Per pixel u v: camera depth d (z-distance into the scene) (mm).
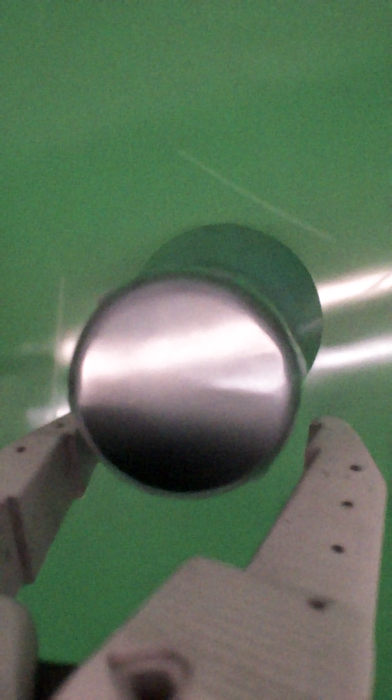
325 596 61
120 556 211
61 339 201
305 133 182
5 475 87
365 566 67
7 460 91
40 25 187
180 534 207
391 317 187
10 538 83
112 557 211
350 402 192
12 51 189
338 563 67
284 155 183
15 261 199
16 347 204
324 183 183
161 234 192
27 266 199
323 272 187
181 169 188
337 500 79
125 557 210
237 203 187
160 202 190
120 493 207
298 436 196
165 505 206
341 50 177
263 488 200
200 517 205
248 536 203
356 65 177
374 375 190
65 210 195
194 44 182
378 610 202
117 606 214
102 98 188
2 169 195
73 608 216
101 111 188
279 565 66
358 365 190
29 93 190
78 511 210
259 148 184
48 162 193
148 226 192
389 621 202
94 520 210
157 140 187
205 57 182
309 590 62
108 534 210
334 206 184
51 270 198
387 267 184
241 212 188
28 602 218
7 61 190
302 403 194
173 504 205
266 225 187
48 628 219
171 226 191
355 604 60
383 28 174
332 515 76
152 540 208
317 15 176
